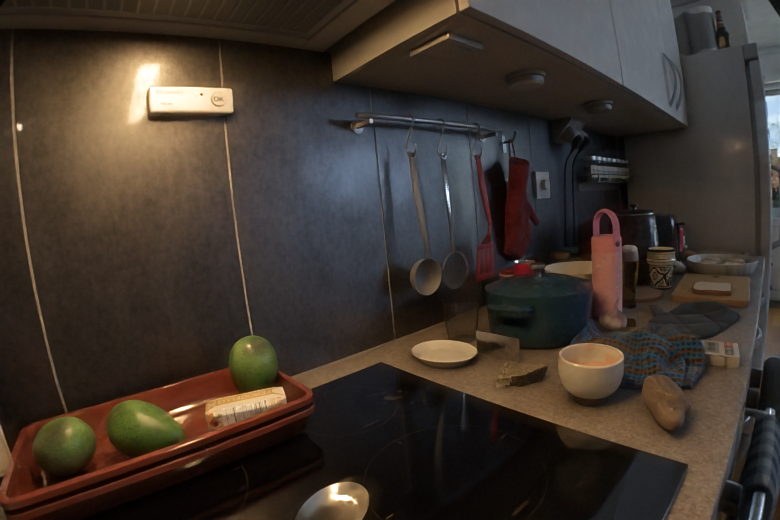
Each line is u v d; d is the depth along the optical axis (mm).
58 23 406
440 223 910
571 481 340
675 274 1137
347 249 751
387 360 735
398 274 835
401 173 829
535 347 699
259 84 621
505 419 473
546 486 340
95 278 483
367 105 764
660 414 391
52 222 443
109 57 469
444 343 755
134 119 502
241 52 595
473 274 995
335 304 739
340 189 735
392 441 454
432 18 500
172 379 555
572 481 339
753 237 1264
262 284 646
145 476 344
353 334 768
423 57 597
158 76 517
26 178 418
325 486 379
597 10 734
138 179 514
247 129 614
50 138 433
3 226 404
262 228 642
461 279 966
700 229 1427
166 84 526
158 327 541
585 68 706
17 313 418
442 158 840
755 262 986
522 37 557
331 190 723
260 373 517
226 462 417
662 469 326
